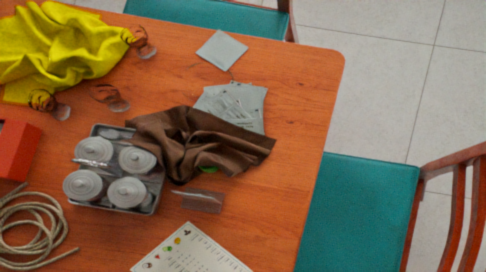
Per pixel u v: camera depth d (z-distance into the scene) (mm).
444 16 1949
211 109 1086
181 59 1133
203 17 1463
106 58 1094
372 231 1360
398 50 1929
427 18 1949
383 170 1388
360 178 1381
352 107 1893
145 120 1089
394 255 1351
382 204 1367
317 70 1127
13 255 1063
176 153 1049
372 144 1869
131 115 1112
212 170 1067
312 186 1084
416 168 1396
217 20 1464
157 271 1054
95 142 1018
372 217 1364
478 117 1883
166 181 1087
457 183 1162
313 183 1085
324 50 1135
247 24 1463
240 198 1080
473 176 1109
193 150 1054
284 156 1095
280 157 1094
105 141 1020
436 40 1934
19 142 1041
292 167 1091
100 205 1075
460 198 1156
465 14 1950
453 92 1900
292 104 1114
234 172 1032
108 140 1100
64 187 1005
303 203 1077
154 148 1023
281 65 1129
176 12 1462
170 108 1102
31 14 1141
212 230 1069
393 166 1393
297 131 1104
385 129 1878
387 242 1356
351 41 1936
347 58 1925
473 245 1049
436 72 1913
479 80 1906
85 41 1139
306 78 1124
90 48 1116
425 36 1937
